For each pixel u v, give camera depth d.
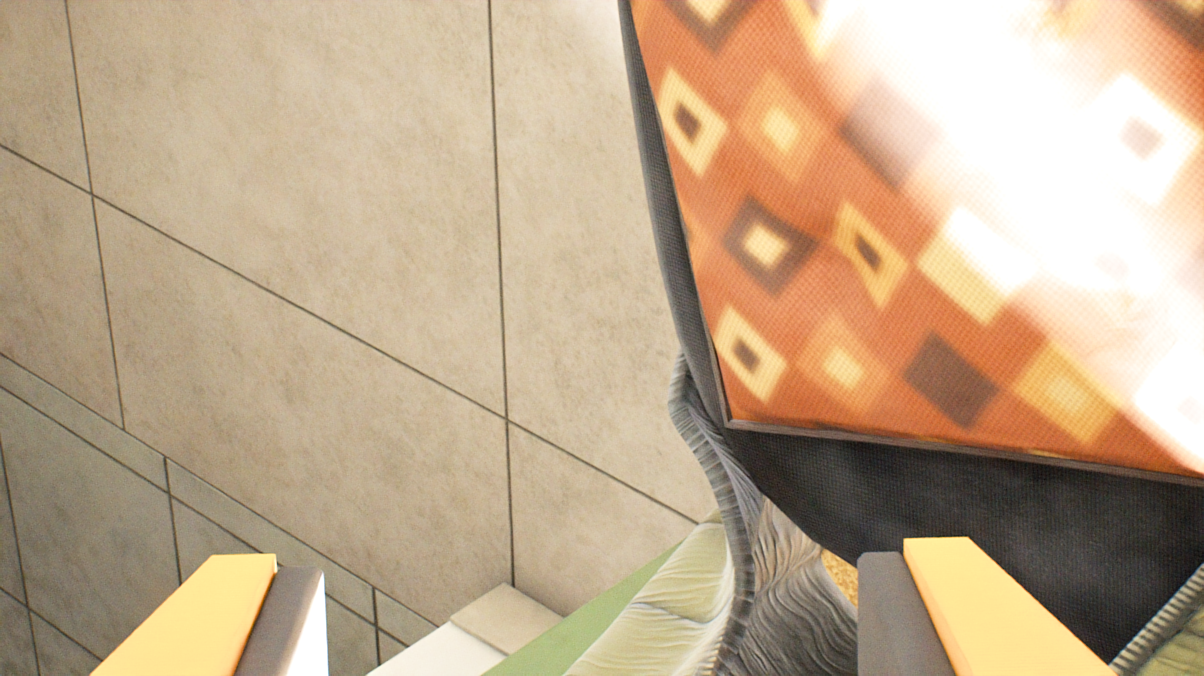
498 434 2.283
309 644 0.103
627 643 1.247
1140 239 1.013
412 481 2.413
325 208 2.333
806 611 1.456
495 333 2.225
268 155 2.365
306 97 2.285
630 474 2.169
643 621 1.258
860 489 1.239
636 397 2.121
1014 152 1.039
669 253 1.270
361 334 2.374
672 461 2.121
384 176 2.249
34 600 3.114
